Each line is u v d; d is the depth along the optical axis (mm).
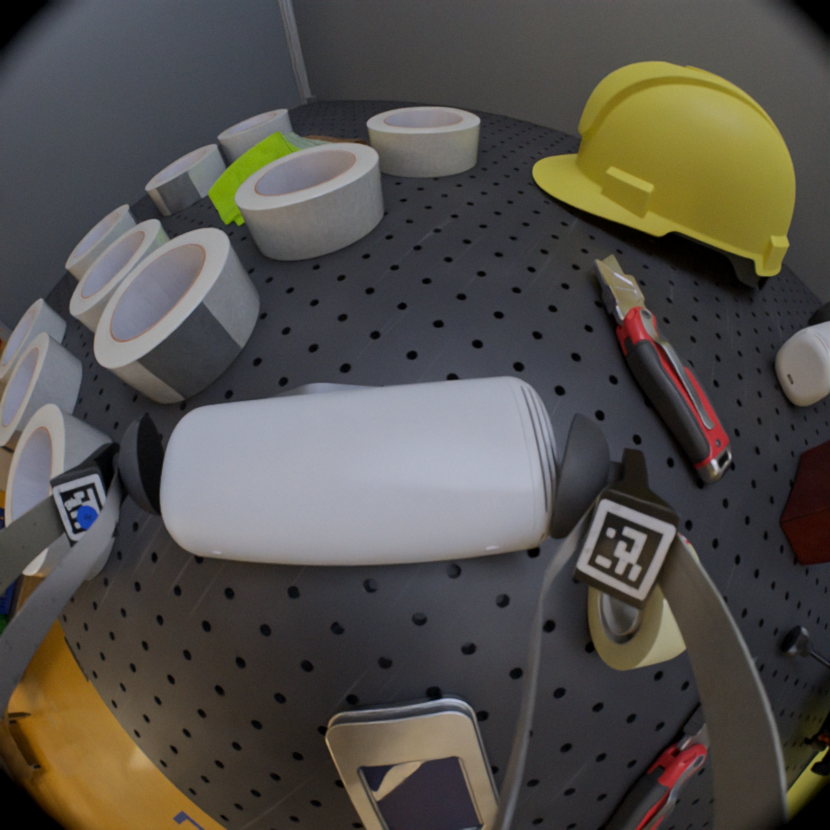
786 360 138
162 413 160
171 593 116
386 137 220
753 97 101
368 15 256
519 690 98
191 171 249
